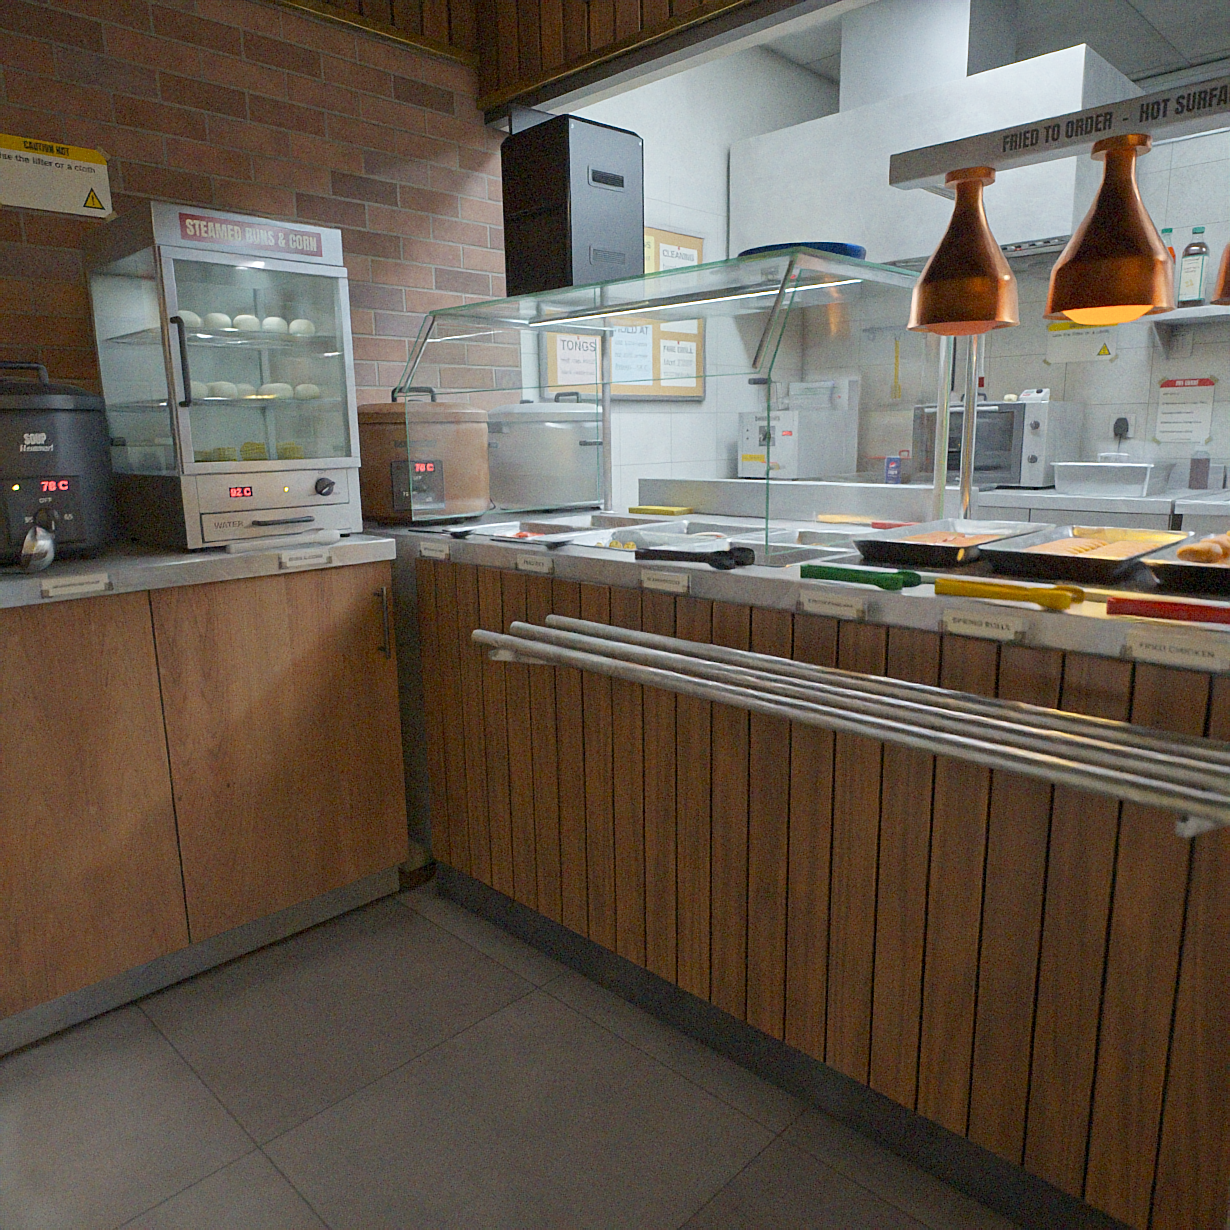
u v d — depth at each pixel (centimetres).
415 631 223.9
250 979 197.3
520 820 202.1
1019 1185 132.6
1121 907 115.8
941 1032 136.6
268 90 247.2
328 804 210.7
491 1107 158.8
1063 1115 125.3
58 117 214.3
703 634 157.1
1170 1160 116.4
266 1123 156.0
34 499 169.6
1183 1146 115.0
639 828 175.7
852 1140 150.1
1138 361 340.6
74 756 171.4
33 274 214.6
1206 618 107.7
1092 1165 123.6
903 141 326.5
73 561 182.2
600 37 255.3
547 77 270.4
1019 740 104.1
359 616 210.3
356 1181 143.6
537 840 198.9
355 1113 157.9
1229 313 298.4
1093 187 302.2
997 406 330.8
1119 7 357.6
